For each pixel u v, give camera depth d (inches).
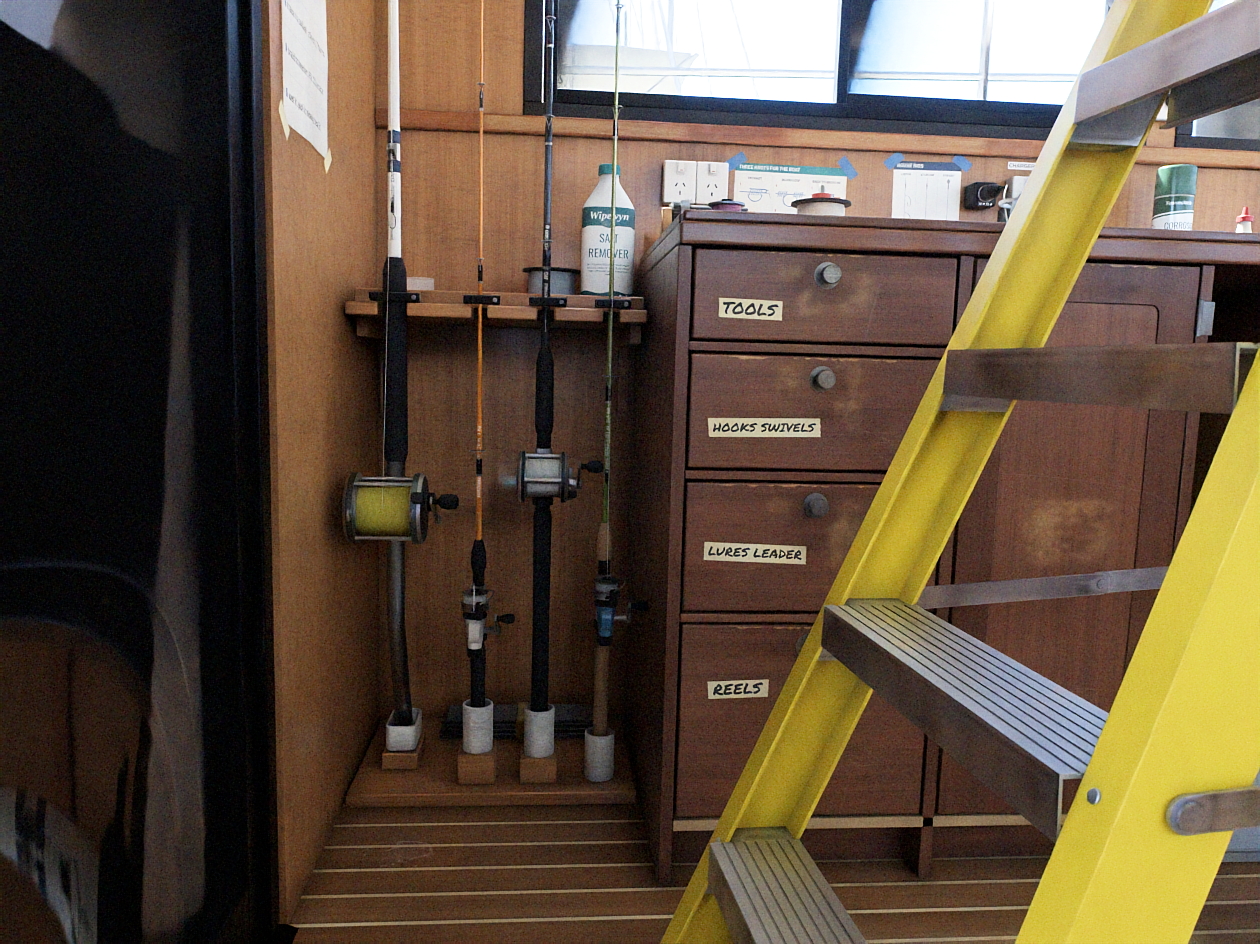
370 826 54.18
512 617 53.43
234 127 37.17
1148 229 46.41
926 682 25.90
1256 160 68.40
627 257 60.81
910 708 26.85
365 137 60.00
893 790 49.42
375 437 65.20
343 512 51.26
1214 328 62.96
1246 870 51.88
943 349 46.68
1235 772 19.18
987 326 33.74
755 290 45.51
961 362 31.54
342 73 53.16
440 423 66.33
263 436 40.23
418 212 64.41
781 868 33.36
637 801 58.18
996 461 47.57
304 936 43.72
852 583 33.74
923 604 35.80
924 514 34.78
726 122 65.25
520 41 63.59
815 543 47.36
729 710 48.09
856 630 30.79
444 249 64.87
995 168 67.41
